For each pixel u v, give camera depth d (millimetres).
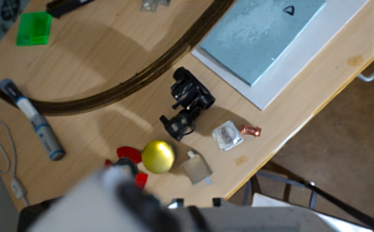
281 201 529
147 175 455
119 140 497
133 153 469
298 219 153
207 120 434
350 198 1173
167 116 465
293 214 161
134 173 467
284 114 387
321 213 505
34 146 588
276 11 395
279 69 397
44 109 588
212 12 456
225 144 320
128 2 547
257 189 614
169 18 498
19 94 577
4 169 614
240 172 398
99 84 541
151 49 503
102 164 504
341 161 1210
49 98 594
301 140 1292
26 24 655
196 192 421
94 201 64
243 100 415
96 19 576
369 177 1159
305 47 387
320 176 1233
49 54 620
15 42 680
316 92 375
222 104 428
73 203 66
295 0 386
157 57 494
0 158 627
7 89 579
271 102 397
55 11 600
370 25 362
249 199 1343
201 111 441
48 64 615
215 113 430
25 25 656
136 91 499
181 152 443
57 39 617
